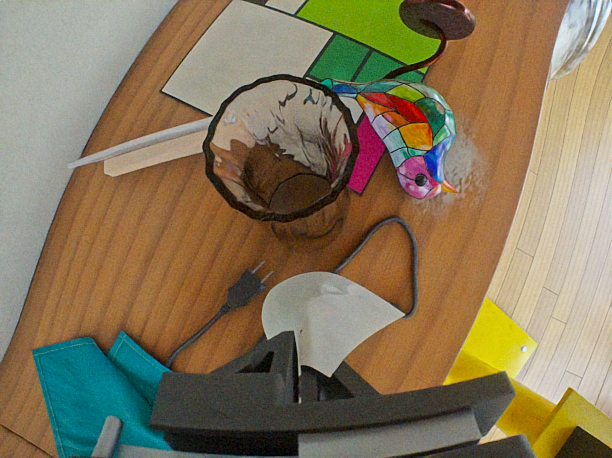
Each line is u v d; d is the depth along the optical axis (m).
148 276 0.346
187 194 0.353
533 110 0.344
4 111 0.243
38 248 0.353
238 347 0.333
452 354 0.321
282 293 0.172
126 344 0.331
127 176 0.360
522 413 0.524
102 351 0.335
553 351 0.999
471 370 0.821
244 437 0.072
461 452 0.054
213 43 0.370
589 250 1.031
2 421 0.335
